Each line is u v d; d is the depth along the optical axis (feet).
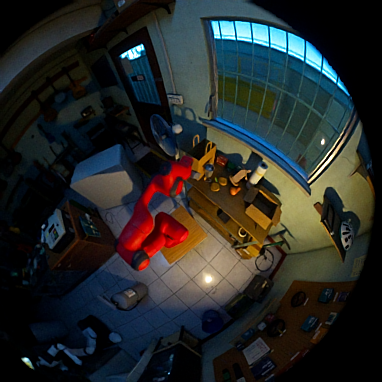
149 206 6.287
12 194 5.112
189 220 3.663
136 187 5.510
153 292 4.381
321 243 1.281
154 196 6.475
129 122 7.507
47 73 2.669
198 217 5.458
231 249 4.459
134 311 4.045
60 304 4.449
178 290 4.228
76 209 4.271
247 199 2.593
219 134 3.068
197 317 3.427
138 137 8.488
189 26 0.709
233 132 2.566
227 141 3.019
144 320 3.754
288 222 2.559
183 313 3.659
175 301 4.010
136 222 1.650
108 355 2.018
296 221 2.204
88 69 4.475
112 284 4.846
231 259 4.271
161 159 7.507
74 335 3.182
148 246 2.082
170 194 1.911
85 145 8.967
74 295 4.746
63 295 4.784
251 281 3.492
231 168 3.205
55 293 3.843
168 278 4.560
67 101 5.412
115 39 1.661
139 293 3.732
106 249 4.608
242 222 2.683
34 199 7.071
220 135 3.066
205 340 2.578
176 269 4.671
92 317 3.759
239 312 2.855
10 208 5.542
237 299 3.126
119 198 6.070
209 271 4.304
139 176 6.404
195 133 3.867
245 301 3.174
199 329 3.082
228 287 3.753
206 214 5.001
